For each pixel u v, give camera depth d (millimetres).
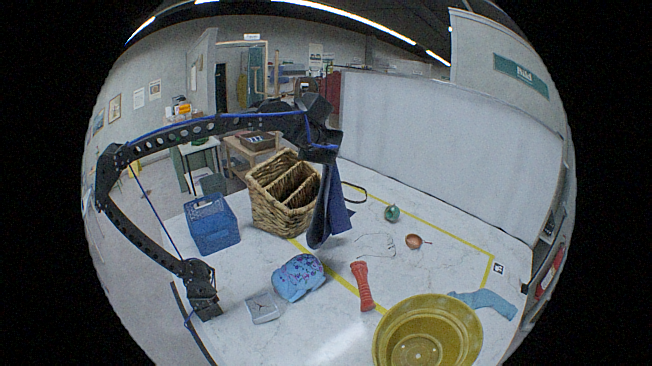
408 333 490
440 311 485
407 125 1206
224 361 382
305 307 598
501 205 898
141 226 1833
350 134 1554
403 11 3870
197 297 448
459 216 1041
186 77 3327
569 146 476
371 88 1287
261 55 3359
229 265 714
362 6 4048
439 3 2573
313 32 4943
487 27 827
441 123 1048
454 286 648
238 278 669
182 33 2672
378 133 1384
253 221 896
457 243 855
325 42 5365
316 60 5457
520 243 797
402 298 628
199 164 2638
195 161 2577
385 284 684
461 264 741
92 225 1360
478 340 332
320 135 495
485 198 973
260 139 2444
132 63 1995
